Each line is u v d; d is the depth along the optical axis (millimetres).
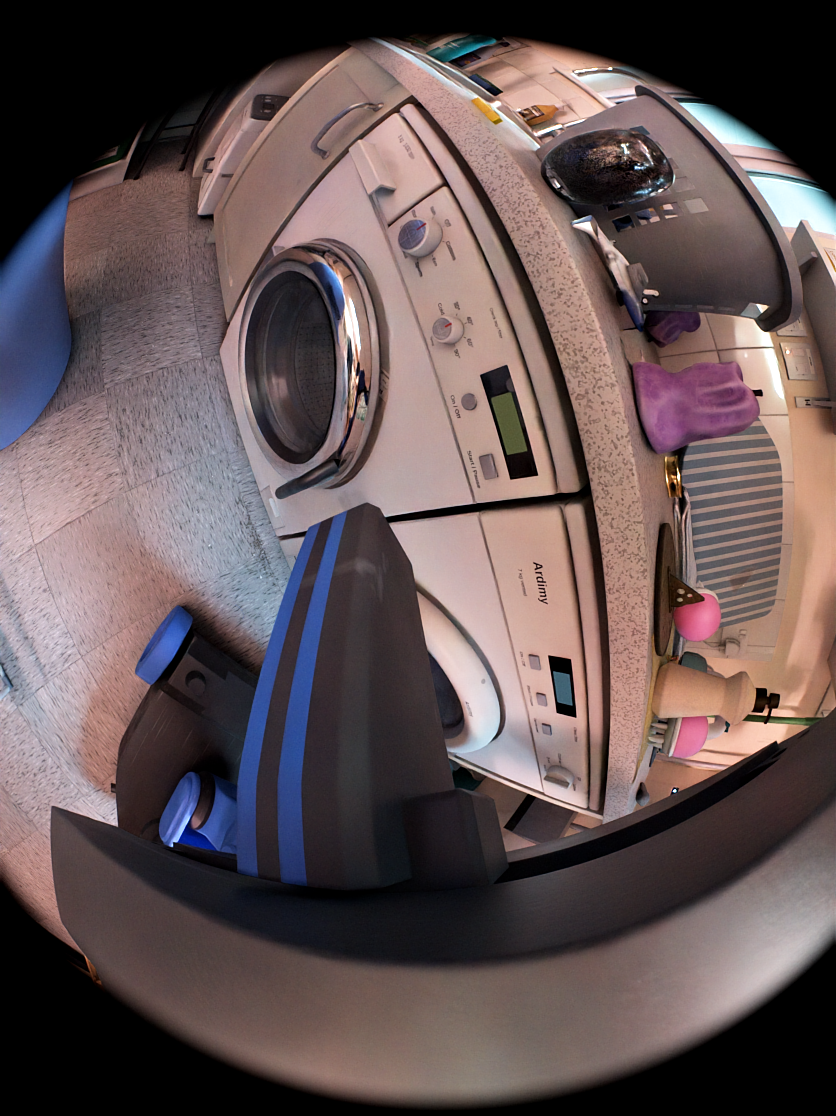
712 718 817
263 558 856
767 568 534
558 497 347
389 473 451
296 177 246
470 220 202
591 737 423
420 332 312
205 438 703
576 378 208
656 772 1002
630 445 208
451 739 626
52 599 408
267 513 859
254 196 310
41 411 311
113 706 518
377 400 389
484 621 463
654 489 282
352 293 297
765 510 494
